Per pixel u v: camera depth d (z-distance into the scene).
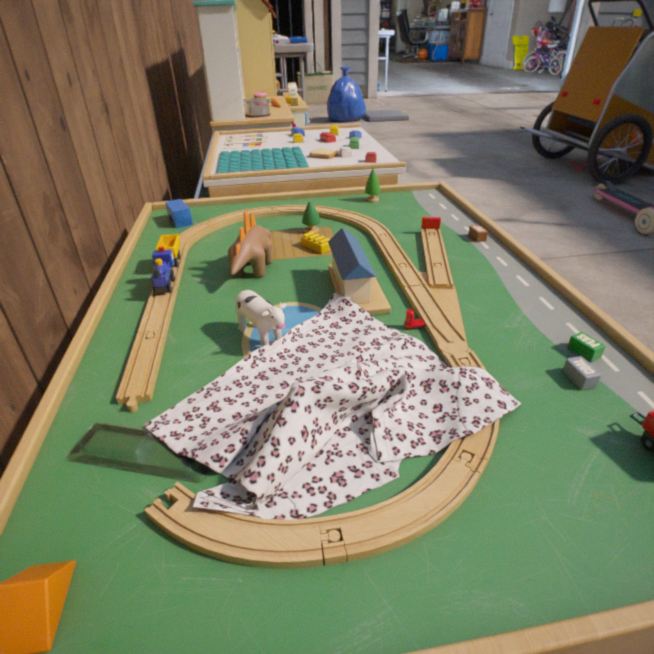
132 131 1.377
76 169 0.922
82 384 0.605
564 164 3.096
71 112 0.921
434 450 0.497
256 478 0.431
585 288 1.684
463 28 10.394
